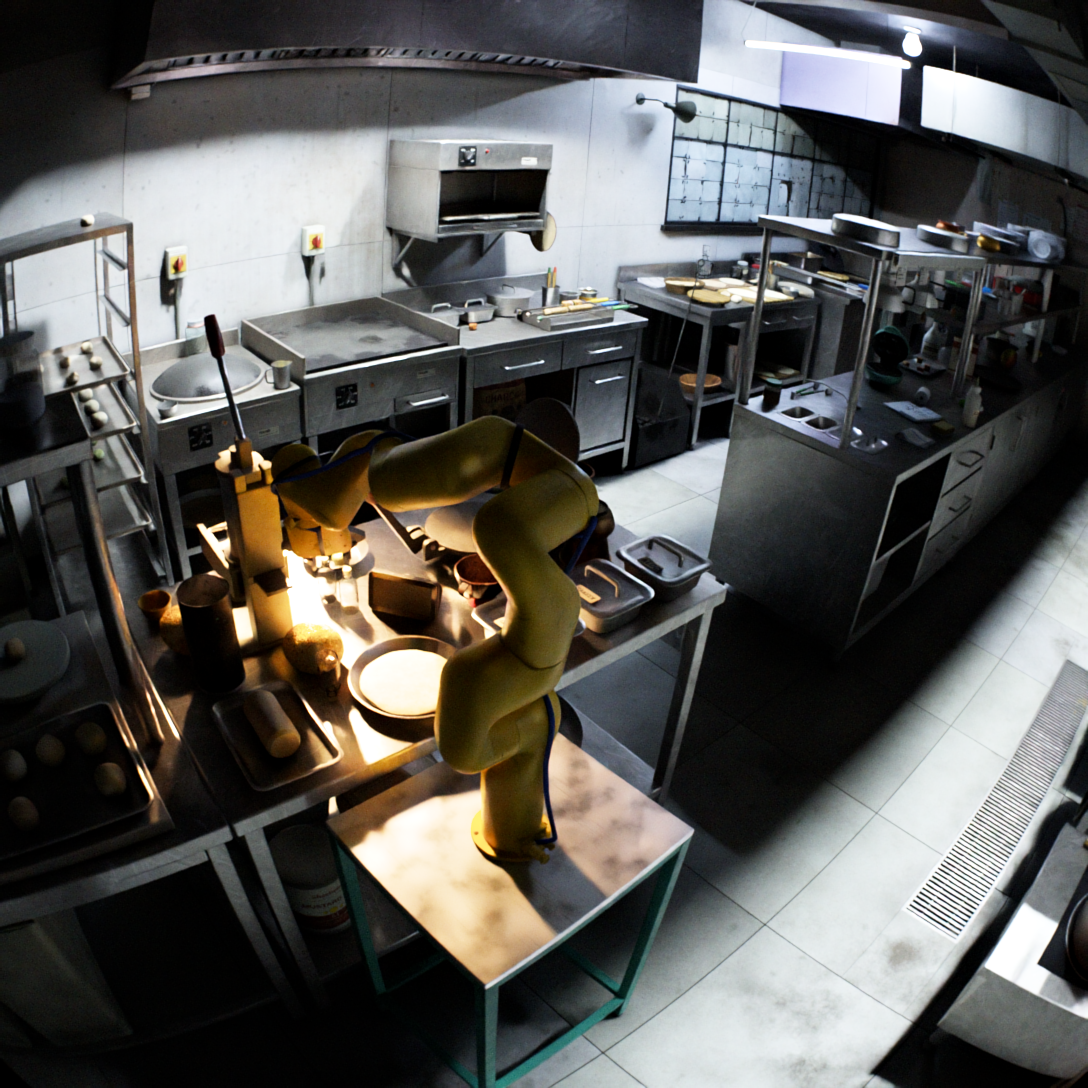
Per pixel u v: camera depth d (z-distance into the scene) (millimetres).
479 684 887
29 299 2441
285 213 3098
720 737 2498
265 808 1093
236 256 3034
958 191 5714
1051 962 1123
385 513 1605
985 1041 1165
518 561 829
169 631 1338
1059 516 4209
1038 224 5128
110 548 2819
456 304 3562
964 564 3599
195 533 2788
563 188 4042
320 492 1071
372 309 3589
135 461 2441
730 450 2911
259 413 2691
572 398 3760
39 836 889
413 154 3143
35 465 859
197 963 1528
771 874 1980
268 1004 1470
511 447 943
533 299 4016
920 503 2923
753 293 4571
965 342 3086
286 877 1423
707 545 3610
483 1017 975
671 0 2867
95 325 2711
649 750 2434
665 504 3940
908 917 1791
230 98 2662
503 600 1538
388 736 1272
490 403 3765
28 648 1224
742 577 3028
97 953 1443
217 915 1687
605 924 1827
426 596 1547
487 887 1067
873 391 3161
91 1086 985
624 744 2453
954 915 1776
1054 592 3391
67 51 2015
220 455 1373
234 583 1381
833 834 2109
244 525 1306
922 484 2895
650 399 4600
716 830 2136
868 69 4237
